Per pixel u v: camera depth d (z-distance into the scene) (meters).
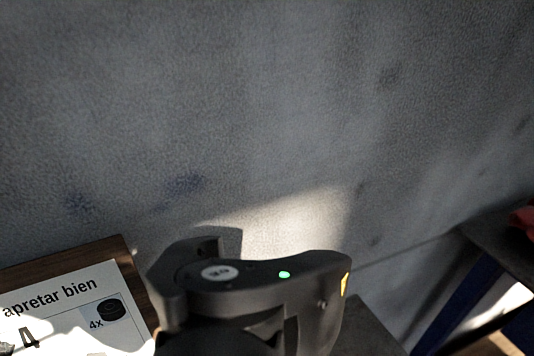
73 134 0.246
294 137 0.330
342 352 0.578
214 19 0.233
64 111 0.234
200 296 0.140
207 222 0.361
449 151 0.452
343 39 0.281
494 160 0.517
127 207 0.307
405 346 1.108
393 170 0.431
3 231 0.275
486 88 0.396
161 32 0.225
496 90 0.406
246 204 0.366
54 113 0.232
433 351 0.905
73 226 0.298
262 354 0.129
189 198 0.329
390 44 0.303
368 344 0.587
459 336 1.369
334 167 0.382
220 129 0.291
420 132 0.402
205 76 0.256
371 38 0.291
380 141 0.384
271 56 0.266
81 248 0.281
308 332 0.182
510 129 0.477
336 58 0.290
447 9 0.302
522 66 0.395
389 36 0.297
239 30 0.244
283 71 0.279
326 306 0.178
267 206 0.382
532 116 0.477
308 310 0.172
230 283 0.141
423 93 0.360
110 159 0.270
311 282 0.162
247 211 0.374
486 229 0.601
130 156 0.275
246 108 0.288
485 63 0.368
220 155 0.309
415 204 0.511
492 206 0.630
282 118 0.309
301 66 0.282
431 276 0.755
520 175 0.589
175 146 0.285
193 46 0.239
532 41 0.373
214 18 0.232
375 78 0.321
